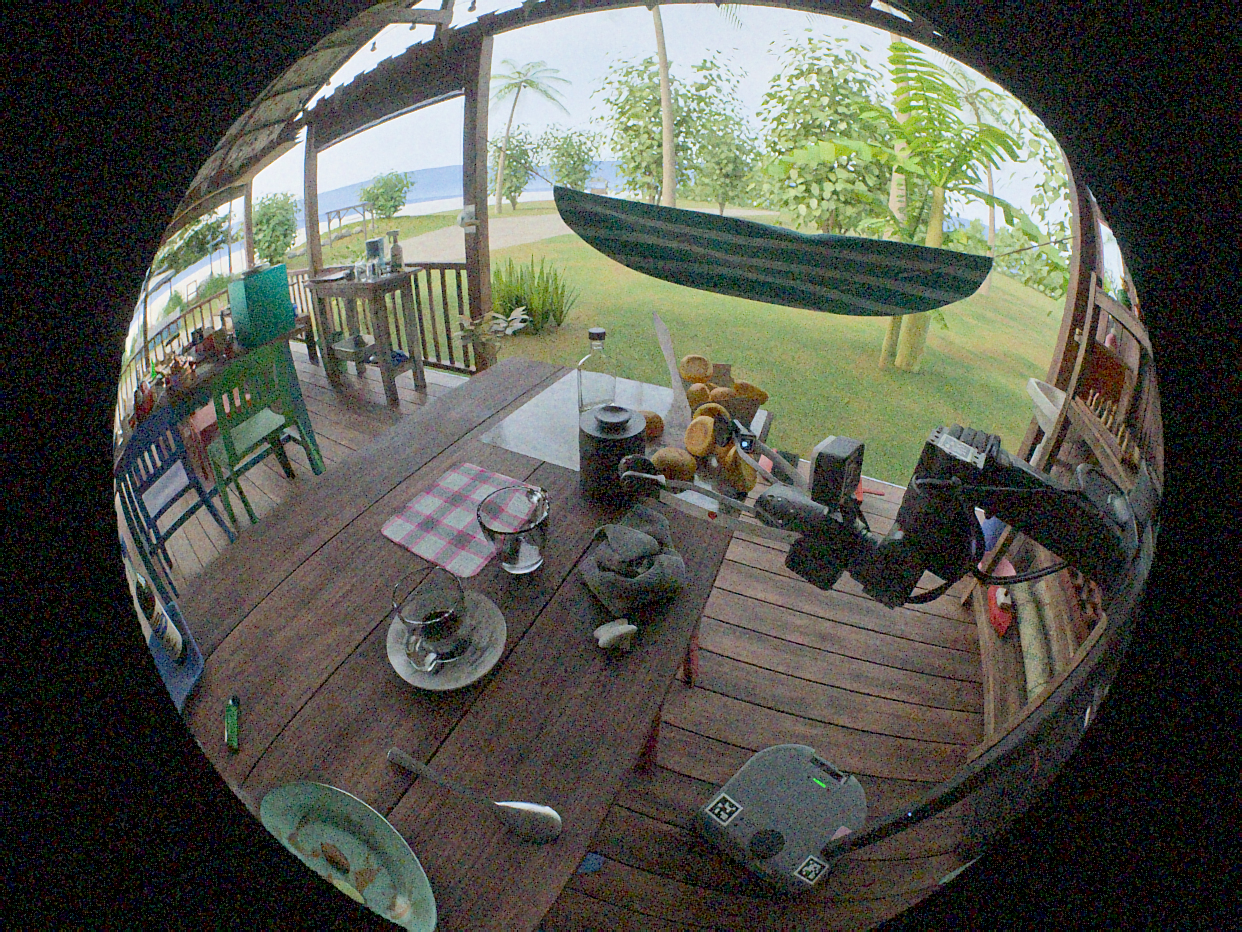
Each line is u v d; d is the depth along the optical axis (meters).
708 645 1.284
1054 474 1.328
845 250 1.440
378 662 0.414
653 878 0.694
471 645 0.445
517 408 0.918
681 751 0.994
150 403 0.847
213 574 0.453
